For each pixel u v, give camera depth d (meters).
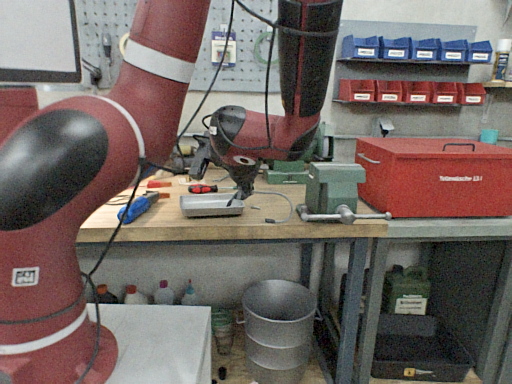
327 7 0.489
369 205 1.322
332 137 1.393
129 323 0.643
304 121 0.627
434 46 1.460
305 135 0.647
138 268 1.750
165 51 0.527
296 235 1.017
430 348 1.581
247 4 1.462
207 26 1.469
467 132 1.725
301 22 0.508
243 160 0.763
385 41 1.550
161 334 0.617
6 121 0.407
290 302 1.524
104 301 1.556
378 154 1.222
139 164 0.475
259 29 1.492
